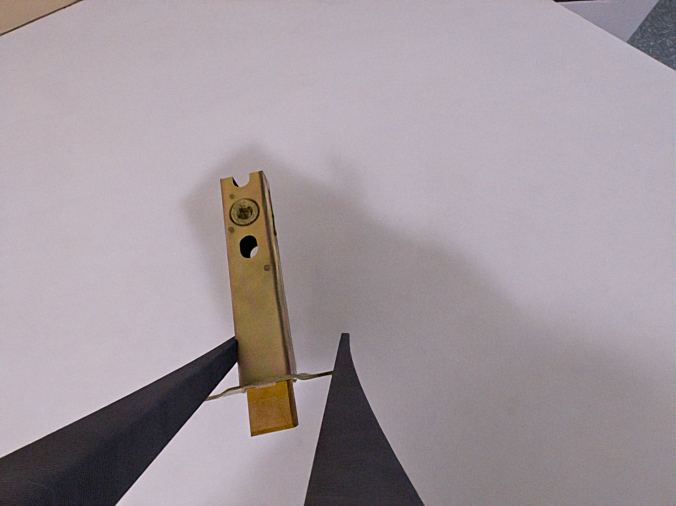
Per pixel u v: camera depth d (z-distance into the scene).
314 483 0.059
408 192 0.257
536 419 0.194
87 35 0.346
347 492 0.056
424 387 0.204
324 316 0.223
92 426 0.077
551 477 0.184
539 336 0.212
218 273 0.239
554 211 0.245
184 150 0.283
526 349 0.209
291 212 0.255
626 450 0.187
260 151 0.279
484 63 0.305
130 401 0.089
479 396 0.200
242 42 0.331
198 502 0.187
